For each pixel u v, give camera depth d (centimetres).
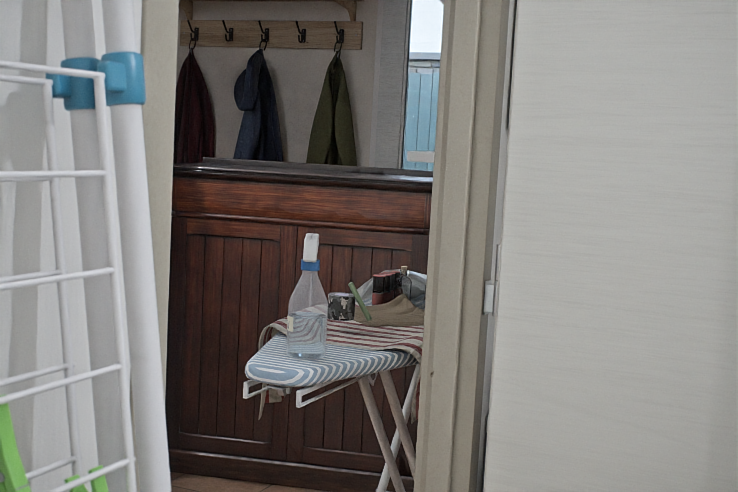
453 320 160.3
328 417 379.9
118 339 62.7
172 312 387.4
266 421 384.8
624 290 147.0
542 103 150.0
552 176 150.1
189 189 380.2
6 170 65.4
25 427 69.2
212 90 528.3
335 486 379.7
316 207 371.4
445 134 158.7
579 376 150.6
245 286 381.5
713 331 142.3
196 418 390.2
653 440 146.8
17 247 66.9
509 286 154.1
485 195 158.3
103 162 62.1
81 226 66.1
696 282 142.7
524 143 151.5
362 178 364.1
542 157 150.6
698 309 142.9
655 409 146.4
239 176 373.1
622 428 148.5
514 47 154.1
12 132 65.6
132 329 65.0
